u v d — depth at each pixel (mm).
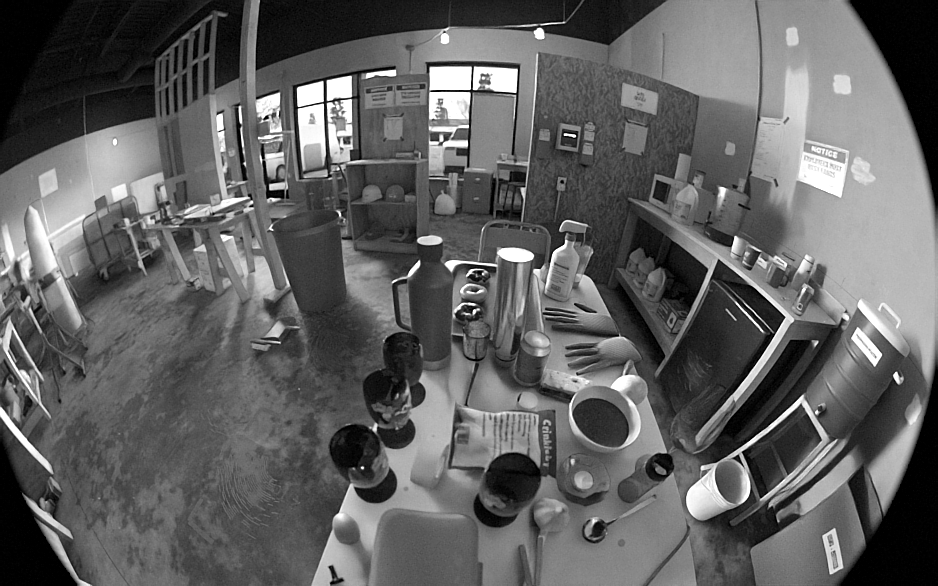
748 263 843
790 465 514
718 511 567
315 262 1762
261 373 1381
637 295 1913
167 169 3256
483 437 417
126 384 962
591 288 970
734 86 1005
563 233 2327
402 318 1968
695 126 1601
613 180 2039
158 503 505
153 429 815
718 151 1378
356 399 1328
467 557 233
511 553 280
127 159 3400
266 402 1213
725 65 1010
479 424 434
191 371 1260
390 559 224
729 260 931
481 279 930
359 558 258
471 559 232
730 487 646
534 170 2130
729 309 899
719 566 403
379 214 3178
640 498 328
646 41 2027
